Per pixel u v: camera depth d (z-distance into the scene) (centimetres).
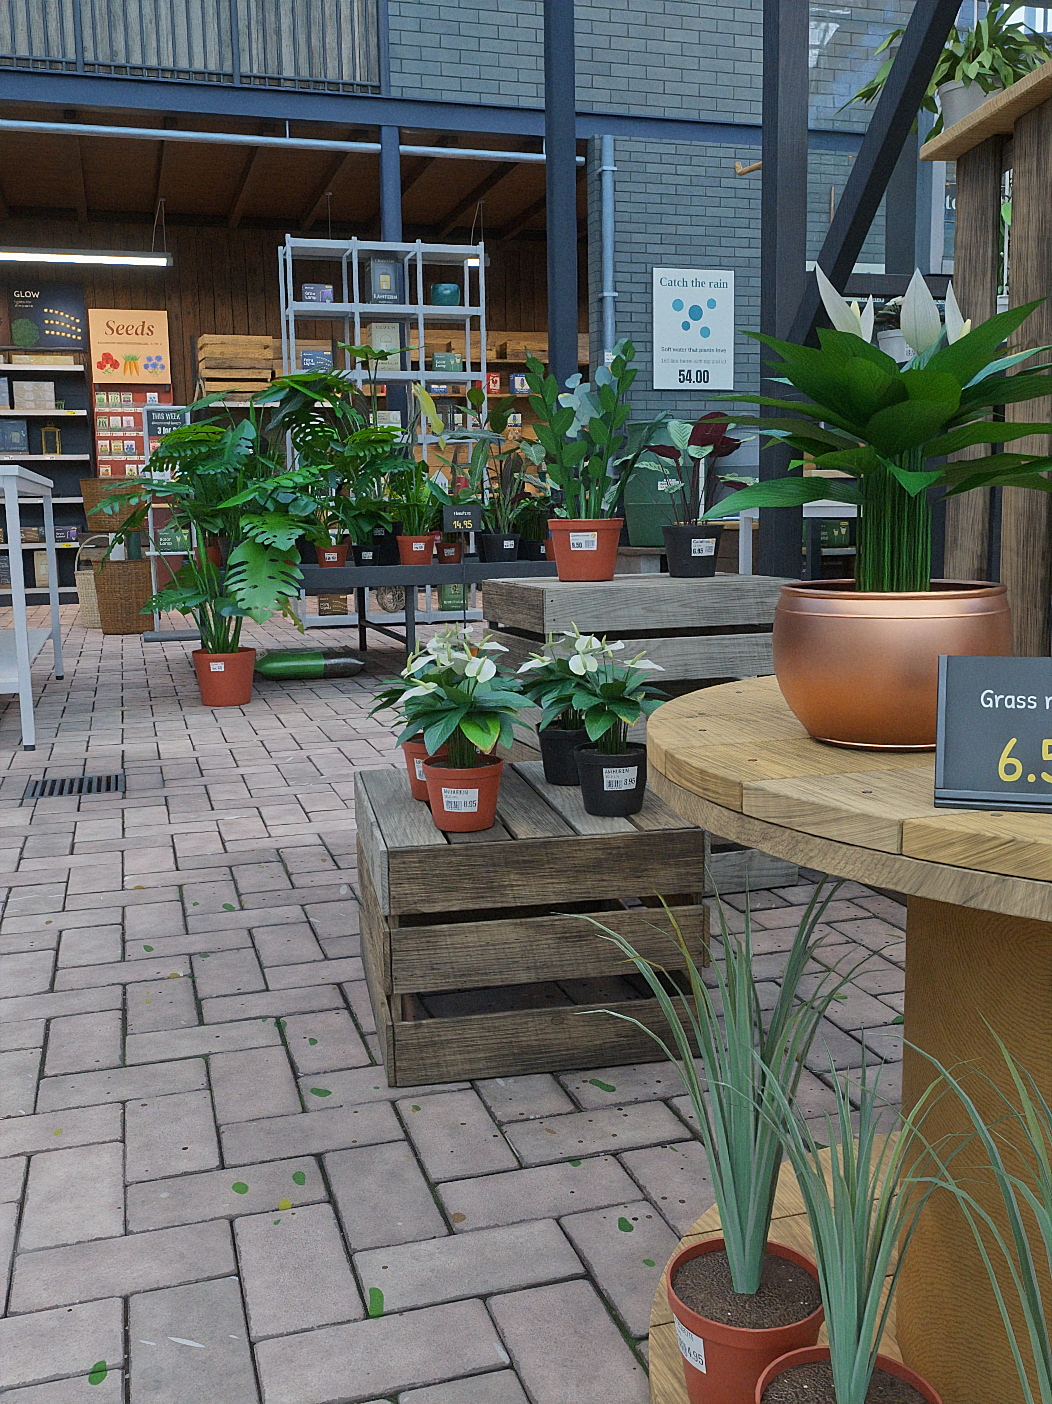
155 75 789.0
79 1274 123.2
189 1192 137.7
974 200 109.5
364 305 772.8
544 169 961.1
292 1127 151.8
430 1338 112.7
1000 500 245.0
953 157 112.8
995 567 246.7
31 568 1079.9
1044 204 97.4
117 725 443.9
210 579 517.7
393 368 796.1
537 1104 156.5
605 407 230.7
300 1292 119.7
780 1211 124.4
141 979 201.1
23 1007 190.6
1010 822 66.4
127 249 1072.7
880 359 81.3
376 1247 127.1
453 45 835.6
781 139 260.3
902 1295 102.6
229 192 1013.2
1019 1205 87.1
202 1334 113.9
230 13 793.0
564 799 181.6
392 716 453.0
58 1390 106.8
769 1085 91.8
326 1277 122.0
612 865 162.6
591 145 861.9
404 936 158.7
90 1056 172.7
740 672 233.6
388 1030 160.1
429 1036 161.1
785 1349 92.5
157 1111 156.5
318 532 498.5
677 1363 102.7
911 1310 100.0
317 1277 122.0
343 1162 143.6
